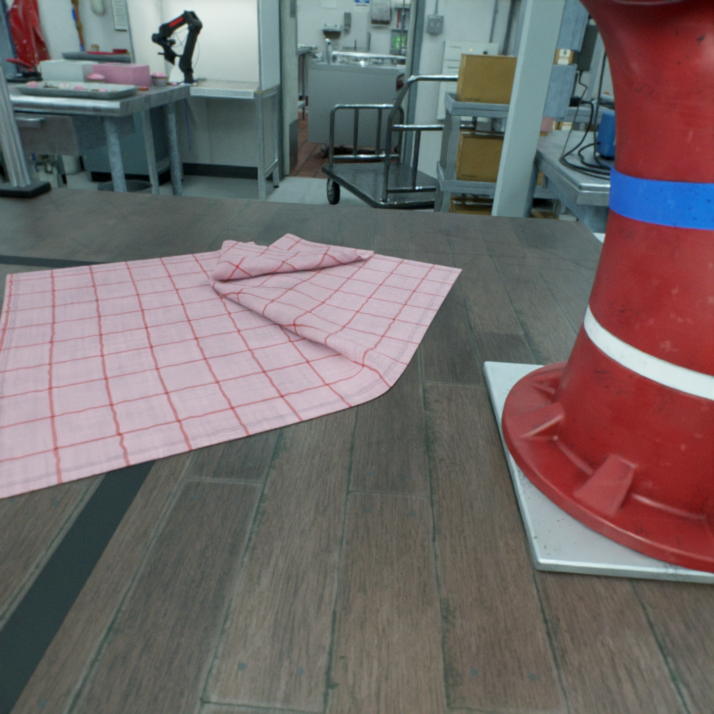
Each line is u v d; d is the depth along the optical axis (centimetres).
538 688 24.5
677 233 27.7
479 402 43.4
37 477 33.9
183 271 62.9
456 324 55.0
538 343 52.4
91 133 195.8
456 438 39.4
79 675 24.0
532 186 171.7
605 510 31.2
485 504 34.0
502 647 26.0
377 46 899.5
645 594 28.9
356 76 526.6
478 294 61.7
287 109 467.7
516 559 30.5
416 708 23.5
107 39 435.4
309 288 59.5
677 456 30.4
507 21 410.3
